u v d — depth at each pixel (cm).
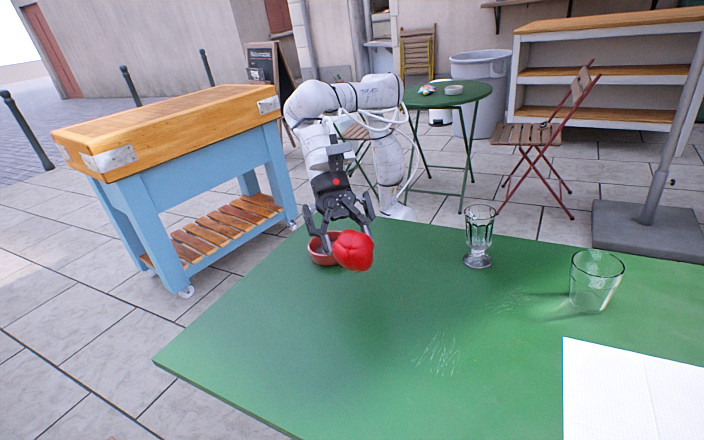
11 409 148.5
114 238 266.1
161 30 733.1
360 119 454.5
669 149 167.2
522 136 206.9
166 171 167.7
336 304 74.1
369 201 71.8
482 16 372.4
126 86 880.8
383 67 554.0
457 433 49.5
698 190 220.0
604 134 312.2
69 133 157.3
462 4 375.3
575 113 291.1
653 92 271.3
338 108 79.9
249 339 69.1
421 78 432.2
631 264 72.8
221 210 237.5
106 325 185.0
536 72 291.2
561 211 219.9
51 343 178.9
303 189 296.2
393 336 65.2
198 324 74.4
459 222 224.0
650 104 275.7
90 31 839.5
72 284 221.1
